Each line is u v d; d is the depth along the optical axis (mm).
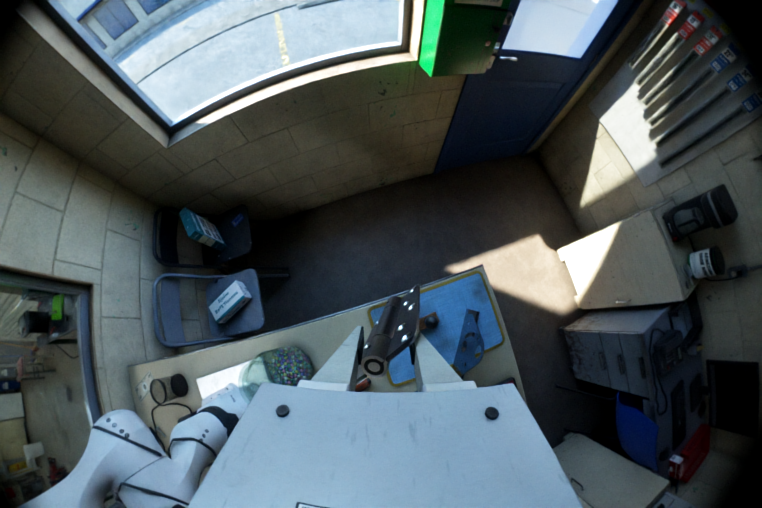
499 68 799
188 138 717
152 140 630
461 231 1565
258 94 722
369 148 1222
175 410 519
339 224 1633
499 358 518
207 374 548
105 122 442
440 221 1593
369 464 59
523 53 709
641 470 462
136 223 795
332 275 1543
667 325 604
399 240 1575
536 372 1274
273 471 55
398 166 1483
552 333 1331
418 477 53
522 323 1372
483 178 1666
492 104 1056
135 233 781
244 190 1195
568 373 1240
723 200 296
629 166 883
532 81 897
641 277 771
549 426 1153
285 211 1585
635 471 485
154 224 857
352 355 145
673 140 535
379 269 1533
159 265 907
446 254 1530
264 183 1209
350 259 1563
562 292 1397
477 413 75
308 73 732
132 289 706
